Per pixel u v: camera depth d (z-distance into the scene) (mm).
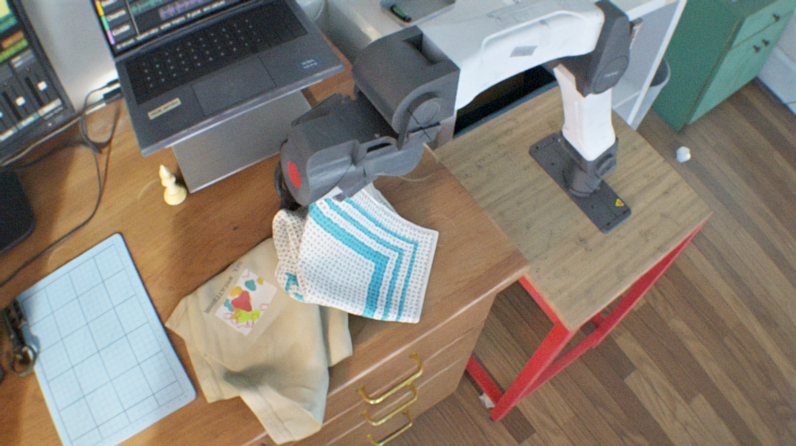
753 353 1528
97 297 783
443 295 807
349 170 499
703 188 1827
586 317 838
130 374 728
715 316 1591
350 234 774
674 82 1829
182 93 804
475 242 849
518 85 1338
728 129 1974
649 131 1943
